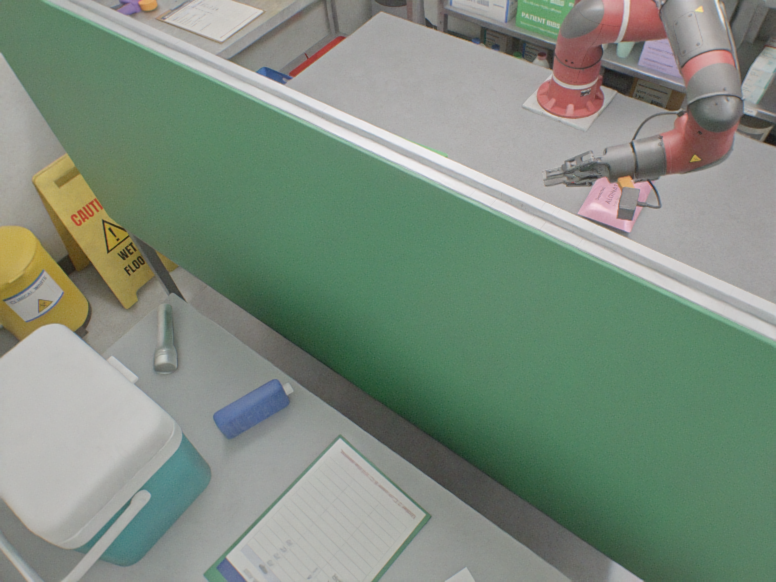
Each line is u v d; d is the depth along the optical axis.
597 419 0.772
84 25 0.914
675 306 0.543
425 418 1.194
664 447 0.719
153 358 1.224
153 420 0.849
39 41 1.080
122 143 1.184
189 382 1.185
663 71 2.283
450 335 0.868
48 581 0.981
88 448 0.827
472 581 0.936
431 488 1.029
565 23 1.588
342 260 0.921
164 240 1.497
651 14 1.486
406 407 1.220
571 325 0.664
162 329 1.225
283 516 1.014
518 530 1.609
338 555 0.971
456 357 0.907
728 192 1.599
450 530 0.986
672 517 0.830
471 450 1.155
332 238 0.889
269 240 1.053
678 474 0.741
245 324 2.068
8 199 2.192
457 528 0.988
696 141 1.070
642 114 1.811
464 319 0.808
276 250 1.065
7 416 0.865
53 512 0.777
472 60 2.035
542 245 0.600
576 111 1.804
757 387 0.550
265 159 0.847
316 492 1.034
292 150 0.782
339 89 1.987
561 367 0.739
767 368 0.525
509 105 1.878
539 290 0.656
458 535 0.981
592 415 0.773
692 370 0.590
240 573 0.964
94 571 0.985
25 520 0.776
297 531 0.997
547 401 0.823
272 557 0.976
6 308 2.081
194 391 1.172
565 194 1.634
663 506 0.824
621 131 1.772
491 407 0.955
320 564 0.964
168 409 1.153
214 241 1.251
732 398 0.581
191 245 1.378
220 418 1.047
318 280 1.040
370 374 1.218
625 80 2.805
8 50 1.226
